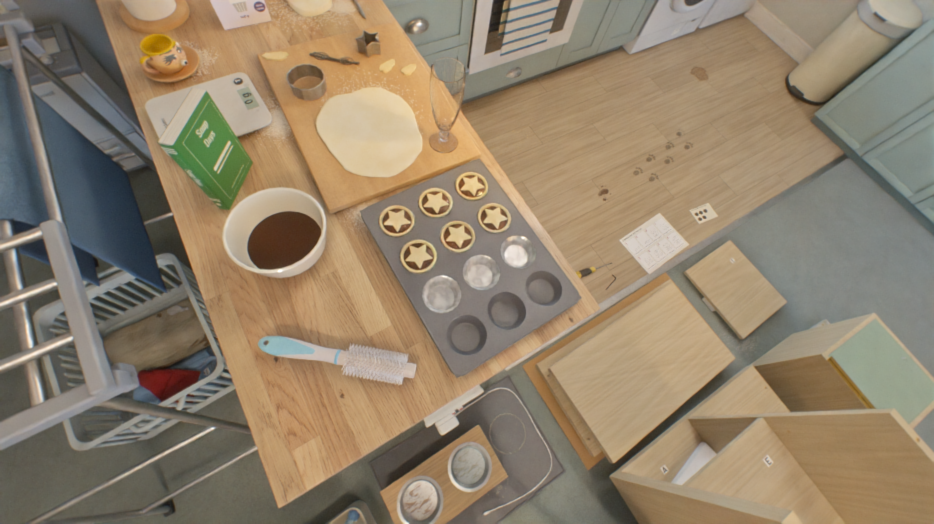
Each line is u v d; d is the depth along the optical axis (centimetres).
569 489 140.4
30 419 51.7
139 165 166.2
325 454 57.1
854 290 191.4
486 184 77.2
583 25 198.1
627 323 156.2
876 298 191.0
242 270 66.7
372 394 61.2
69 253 57.9
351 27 93.9
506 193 79.8
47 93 128.2
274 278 66.8
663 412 143.6
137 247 95.4
